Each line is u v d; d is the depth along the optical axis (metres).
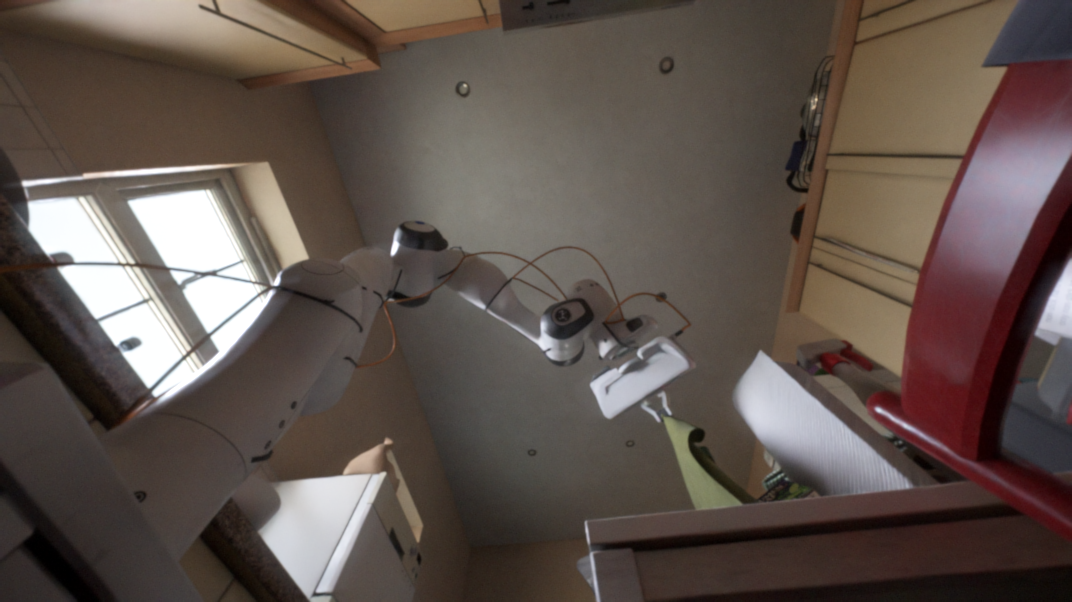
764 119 1.894
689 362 0.551
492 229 2.153
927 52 1.073
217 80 1.287
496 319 2.421
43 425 0.078
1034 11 0.185
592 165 1.995
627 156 1.974
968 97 0.982
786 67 1.793
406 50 1.766
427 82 1.824
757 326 2.440
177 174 1.270
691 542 0.301
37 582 0.080
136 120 1.007
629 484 3.133
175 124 1.116
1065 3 0.173
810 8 1.690
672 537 0.299
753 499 0.366
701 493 0.422
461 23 1.301
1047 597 0.337
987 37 0.931
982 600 0.339
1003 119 0.201
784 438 0.440
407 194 2.066
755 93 1.842
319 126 1.870
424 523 2.544
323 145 1.885
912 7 1.102
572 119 1.896
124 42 0.901
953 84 1.014
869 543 0.277
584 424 2.830
